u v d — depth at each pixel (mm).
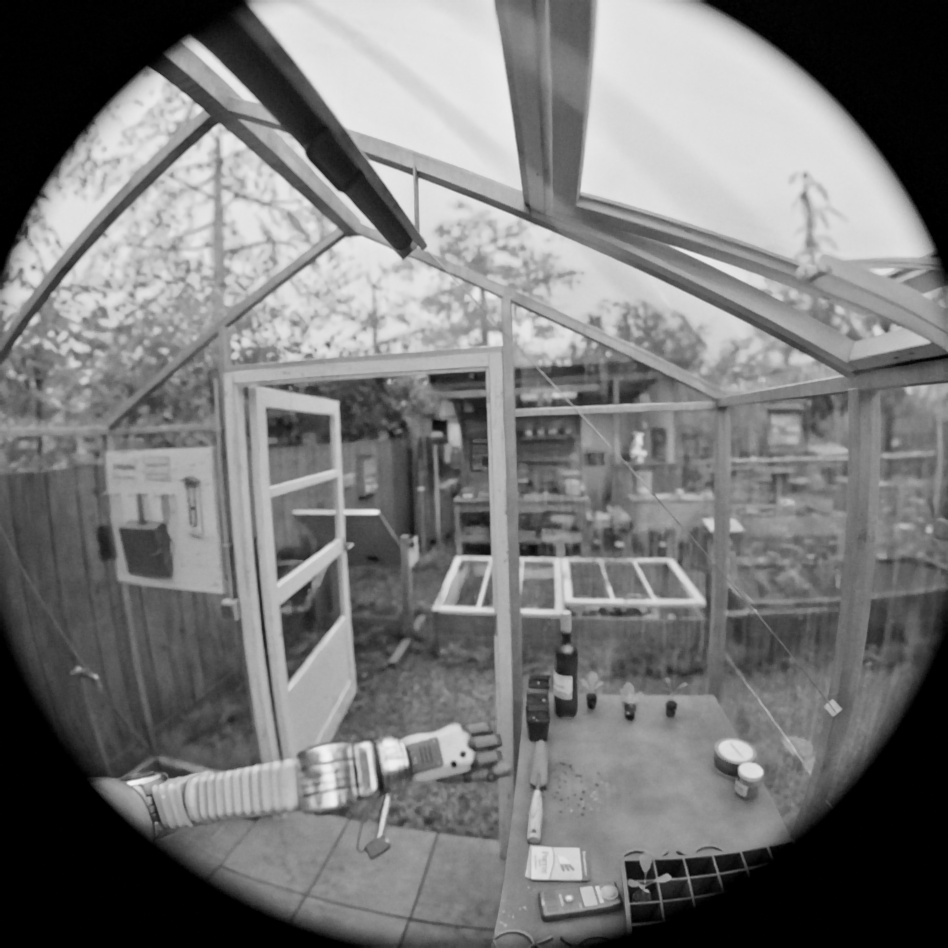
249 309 1609
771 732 2098
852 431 683
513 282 19354
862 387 652
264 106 380
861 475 668
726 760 958
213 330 1622
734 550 2896
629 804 912
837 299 607
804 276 409
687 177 80
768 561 4637
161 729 2068
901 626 2584
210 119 847
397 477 5954
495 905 1310
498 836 1619
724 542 1348
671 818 855
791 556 4588
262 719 1667
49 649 1541
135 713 1944
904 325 391
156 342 2701
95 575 1824
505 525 1449
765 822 787
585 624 2995
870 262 371
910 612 2568
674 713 1217
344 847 1573
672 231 630
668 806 892
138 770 1712
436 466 5609
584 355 13048
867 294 397
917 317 388
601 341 1380
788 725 2125
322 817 1729
